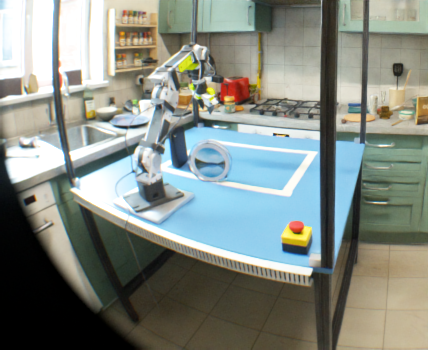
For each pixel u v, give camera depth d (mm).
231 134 1759
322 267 663
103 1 1652
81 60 1657
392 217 1893
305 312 1270
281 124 1901
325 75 625
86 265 836
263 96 2555
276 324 1153
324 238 655
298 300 1366
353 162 1417
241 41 2548
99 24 1661
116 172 1025
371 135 1864
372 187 1896
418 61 2348
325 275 676
